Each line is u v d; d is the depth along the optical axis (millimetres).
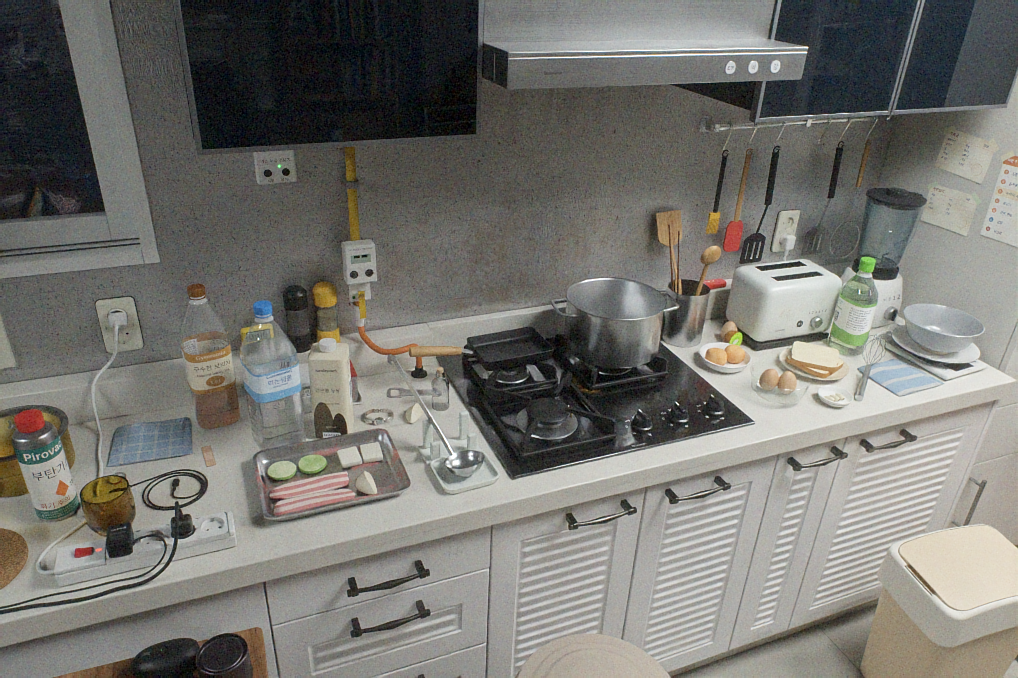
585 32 1349
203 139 1190
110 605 1215
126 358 1647
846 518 1967
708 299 1980
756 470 1724
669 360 1932
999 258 1948
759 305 1955
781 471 1762
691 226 2066
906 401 1817
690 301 1948
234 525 1346
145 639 1296
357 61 1223
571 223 1917
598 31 1358
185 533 1294
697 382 1842
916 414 1829
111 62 1384
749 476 1724
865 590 2175
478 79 1310
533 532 1539
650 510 1645
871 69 1624
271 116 1212
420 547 1440
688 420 1688
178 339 1671
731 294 2060
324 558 1338
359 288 1713
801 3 1484
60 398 1571
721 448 1621
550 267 1954
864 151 2118
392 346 1813
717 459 1623
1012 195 1892
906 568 2004
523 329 1887
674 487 1640
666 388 1812
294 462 1520
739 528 1806
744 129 1986
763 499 1786
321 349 1515
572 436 1625
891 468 1941
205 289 1643
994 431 2100
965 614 1747
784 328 1993
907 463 1960
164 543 1254
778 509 1828
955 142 2012
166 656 1179
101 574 1234
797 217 2184
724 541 1809
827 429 1722
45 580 1231
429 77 1278
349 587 1399
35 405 1507
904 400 1820
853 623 2275
